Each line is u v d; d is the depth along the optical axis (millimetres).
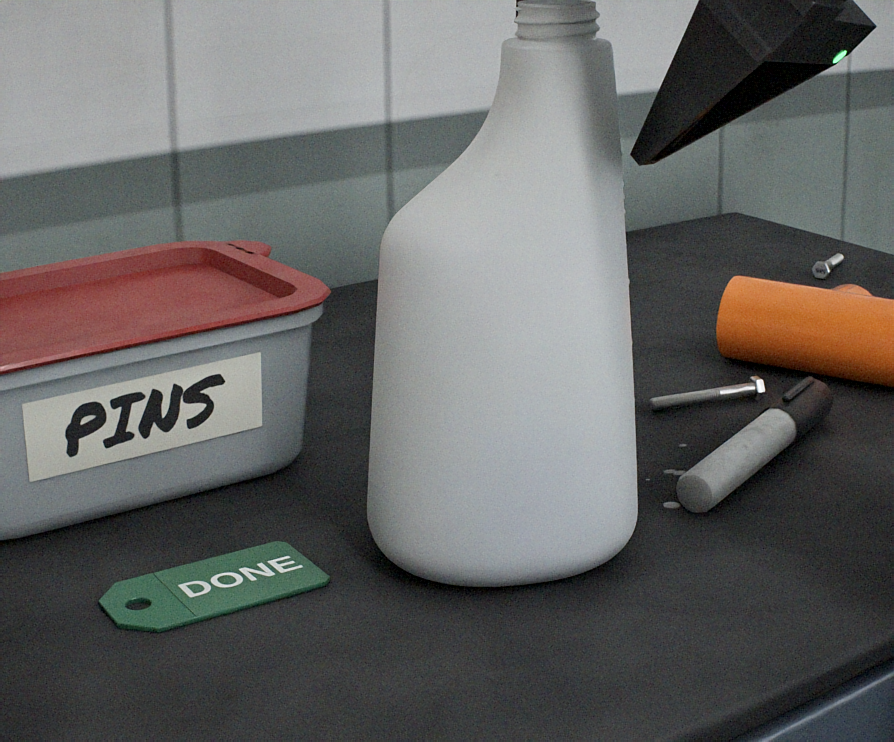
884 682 464
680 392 675
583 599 488
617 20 927
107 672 444
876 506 551
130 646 460
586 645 459
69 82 734
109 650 457
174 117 773
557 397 473
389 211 867
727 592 490
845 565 505
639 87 952
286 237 832
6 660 450
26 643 460
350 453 612
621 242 483
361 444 622
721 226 979
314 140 826
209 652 457
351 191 849
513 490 476
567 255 466
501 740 408
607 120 466
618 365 486
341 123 833
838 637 457
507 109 468
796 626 465
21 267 746
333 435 632
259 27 787
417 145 866
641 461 599
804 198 1071
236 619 478
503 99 470
